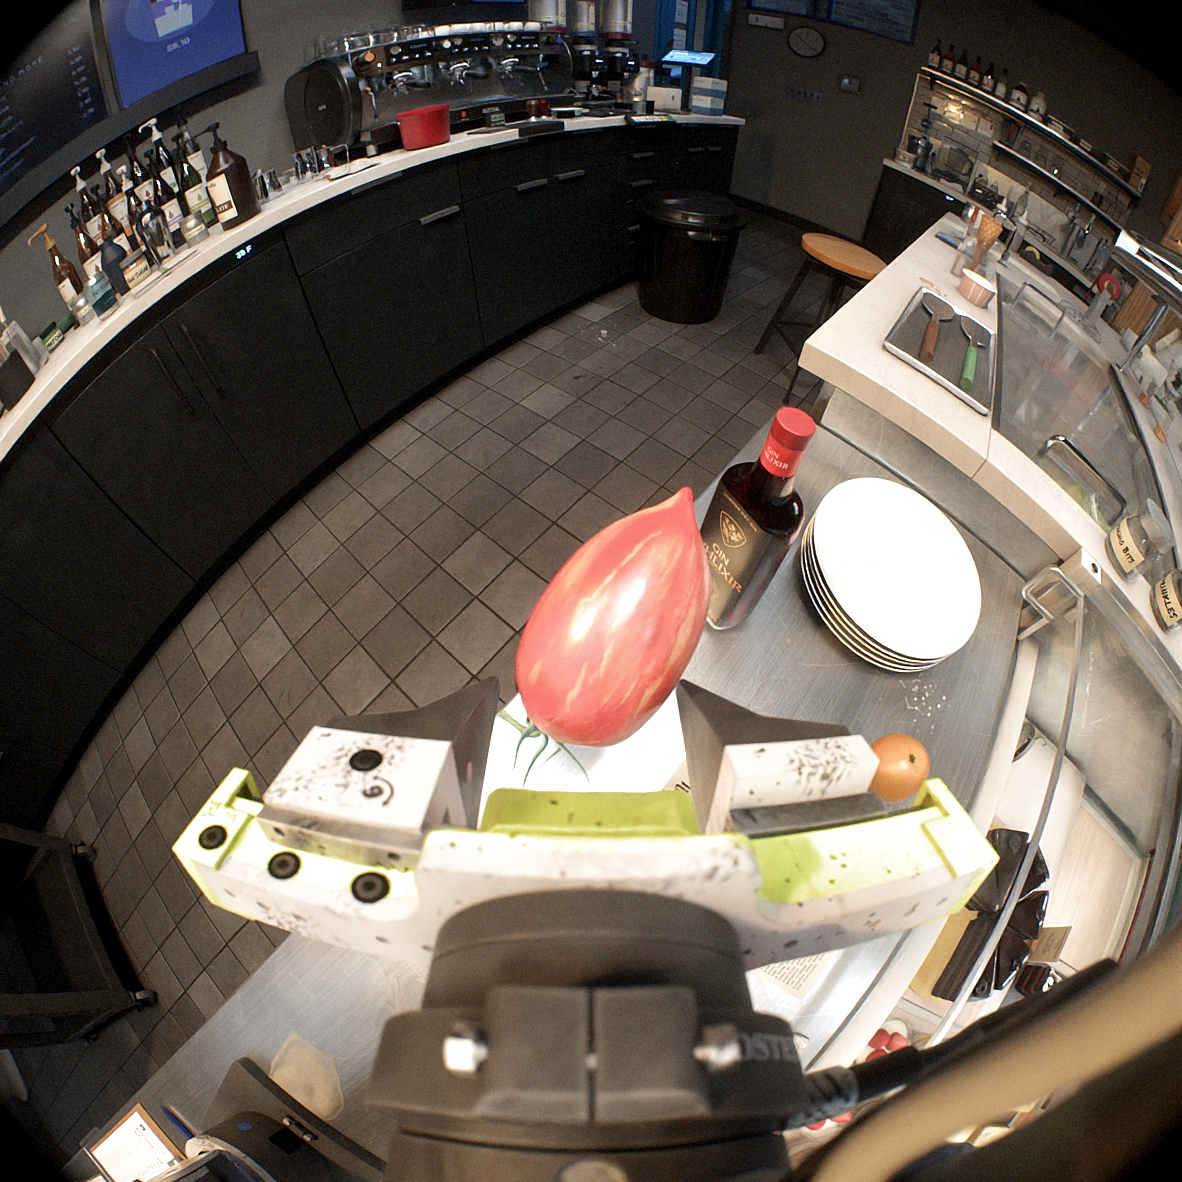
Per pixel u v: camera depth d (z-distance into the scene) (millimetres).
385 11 646
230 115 642
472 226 1201
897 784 248
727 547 278
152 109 365
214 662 1140
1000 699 314
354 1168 117
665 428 1565
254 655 1157
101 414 629
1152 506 230
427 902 64
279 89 692
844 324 423
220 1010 181
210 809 80
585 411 1600
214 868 66
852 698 320
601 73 1332
